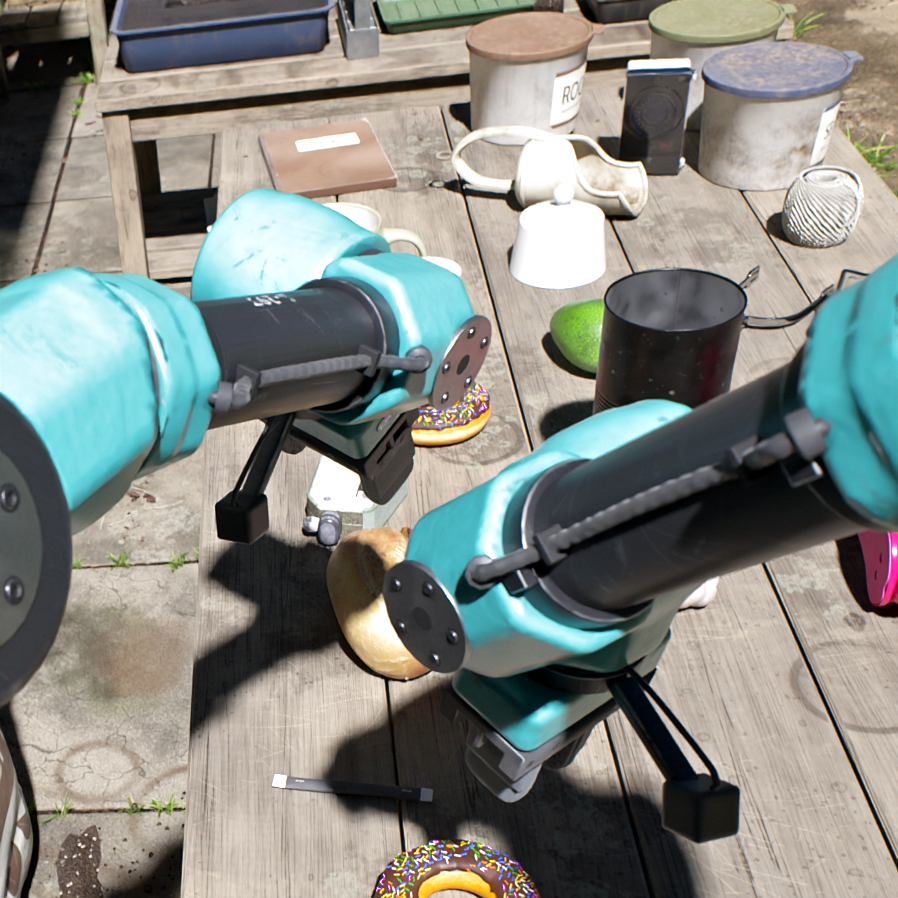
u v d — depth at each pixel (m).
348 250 0.696
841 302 0.366
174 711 2.218
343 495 1.218
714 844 0.917
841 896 0.873
